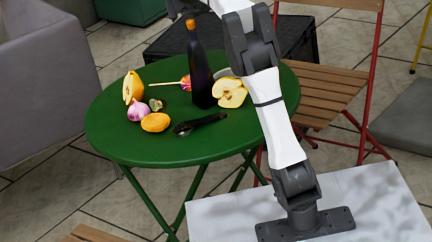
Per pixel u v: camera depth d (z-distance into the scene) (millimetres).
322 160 3033
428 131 2966
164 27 4395
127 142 2018
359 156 2587
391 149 3016
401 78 3460
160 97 2194
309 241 1576
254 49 1511
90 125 2128
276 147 1533
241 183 2998
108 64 4118
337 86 2565
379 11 2493
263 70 1528
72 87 2856
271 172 1581
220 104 2075
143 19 4369
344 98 2493
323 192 1704
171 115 2097
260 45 1515
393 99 3322
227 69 2195
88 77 2885
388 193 1662
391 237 1543
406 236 1538
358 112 3283
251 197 1734
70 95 2862
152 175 3150
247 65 1507
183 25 3311
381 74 3521
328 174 1757
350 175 1739
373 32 3888
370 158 2991
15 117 2761
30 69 2736
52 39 2753
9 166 2822
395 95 3347
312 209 1557
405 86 3395
